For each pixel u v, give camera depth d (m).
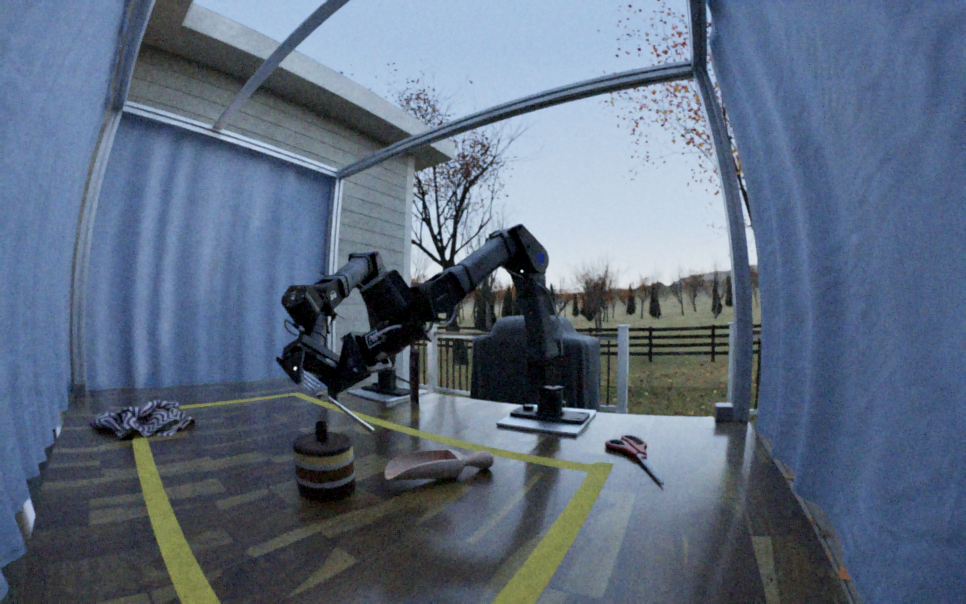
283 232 1.268
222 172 1.034
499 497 0.418
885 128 0.125
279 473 0.436
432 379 4.809
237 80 1.757
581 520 0.345
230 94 1.732
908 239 0.123
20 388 0.185
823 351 0.280
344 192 2.612
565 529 0.329
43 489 0.166
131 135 0.712
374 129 2.748
